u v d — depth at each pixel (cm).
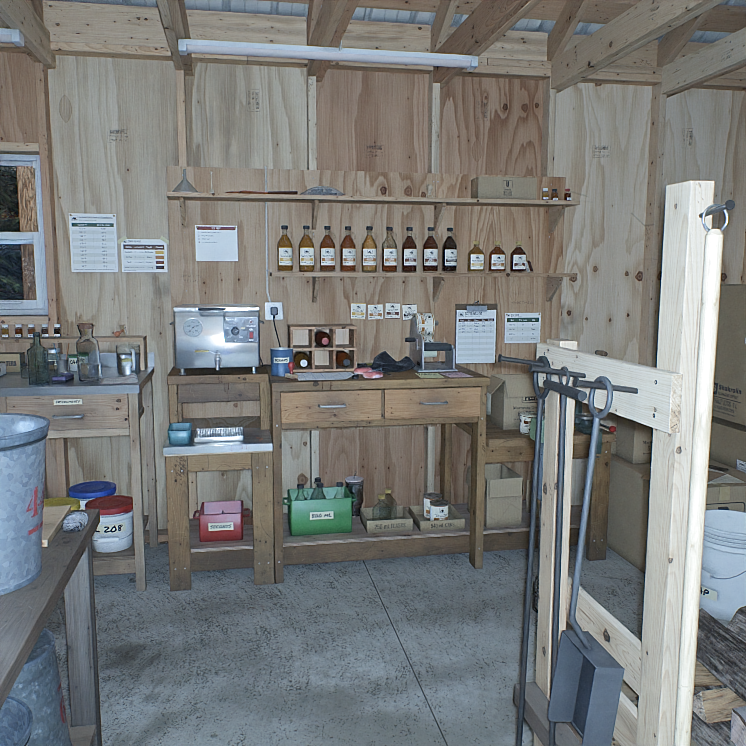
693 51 399.2
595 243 407.6
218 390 337.7
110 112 354.1
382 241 375.9
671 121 406.3
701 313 106.2
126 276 365.3
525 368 399.0
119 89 353.5
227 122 364.4
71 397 302.8
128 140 357.2
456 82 382.2
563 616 159.3
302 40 362.0
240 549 330.7
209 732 220.7
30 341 338.7
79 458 372.7
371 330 380.9
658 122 396.4
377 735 219.5
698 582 110.4
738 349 350.3
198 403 369.8
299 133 371.3
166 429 378.6
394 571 340.3
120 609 301.3
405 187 374.4
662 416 111.9
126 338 346.2
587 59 342.1
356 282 376.3
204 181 356.4
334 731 221.4
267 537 322.7
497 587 323.2
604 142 400.9
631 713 134.0
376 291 378.7
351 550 340.0
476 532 340.4
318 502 342.7
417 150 383.1
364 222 373.0
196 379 332.7
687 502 113.6
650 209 405.8
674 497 113.0
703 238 108.2
